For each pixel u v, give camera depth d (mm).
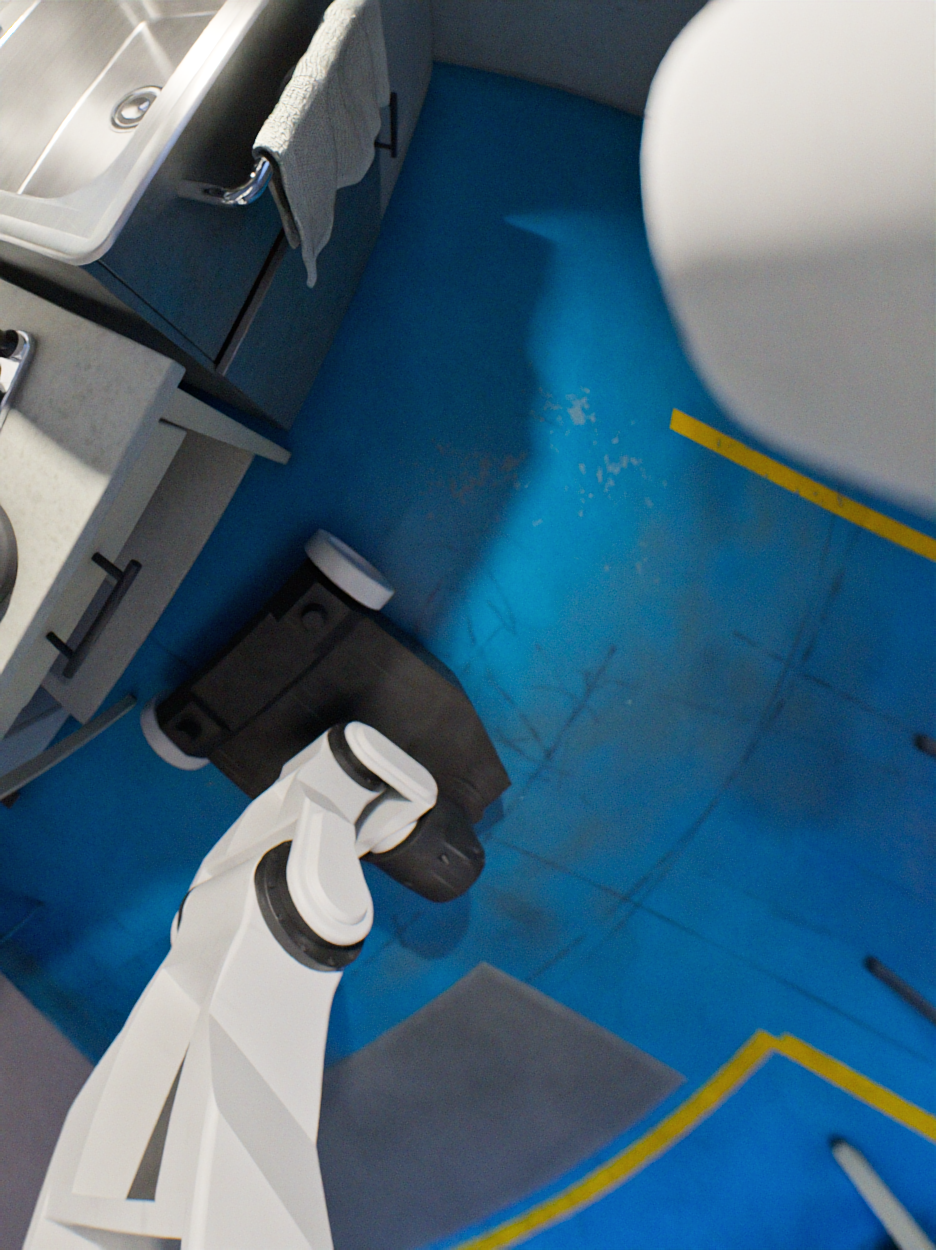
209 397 1089
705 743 275
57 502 307
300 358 718
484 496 731
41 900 735
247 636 698
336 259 677
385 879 475
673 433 539
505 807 445
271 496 944
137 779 821
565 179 795
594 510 600
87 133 547
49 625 351
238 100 323
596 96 761
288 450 960
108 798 826
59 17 499
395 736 529
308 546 752
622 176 710
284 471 949
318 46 284
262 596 876
